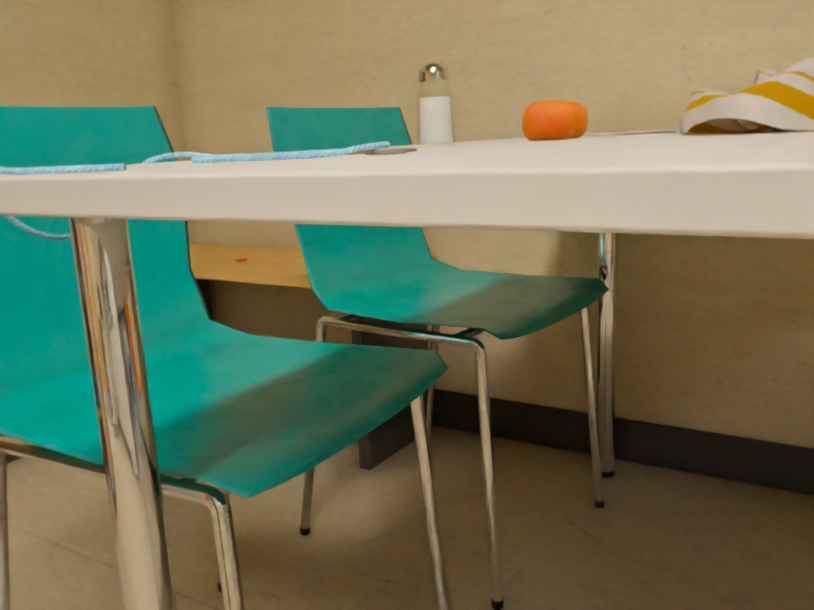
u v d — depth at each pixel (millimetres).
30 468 1847
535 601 1237
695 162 279
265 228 2177
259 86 2079
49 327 950
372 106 1902
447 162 385
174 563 1399
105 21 2018
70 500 1669
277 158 575
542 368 1806
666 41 1509
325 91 1967
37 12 1859
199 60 2175
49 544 1487
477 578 1308
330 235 1431
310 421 805
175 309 1118
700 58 1483
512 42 1676
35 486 1747
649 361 1665
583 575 1302
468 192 314
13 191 484
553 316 1262
